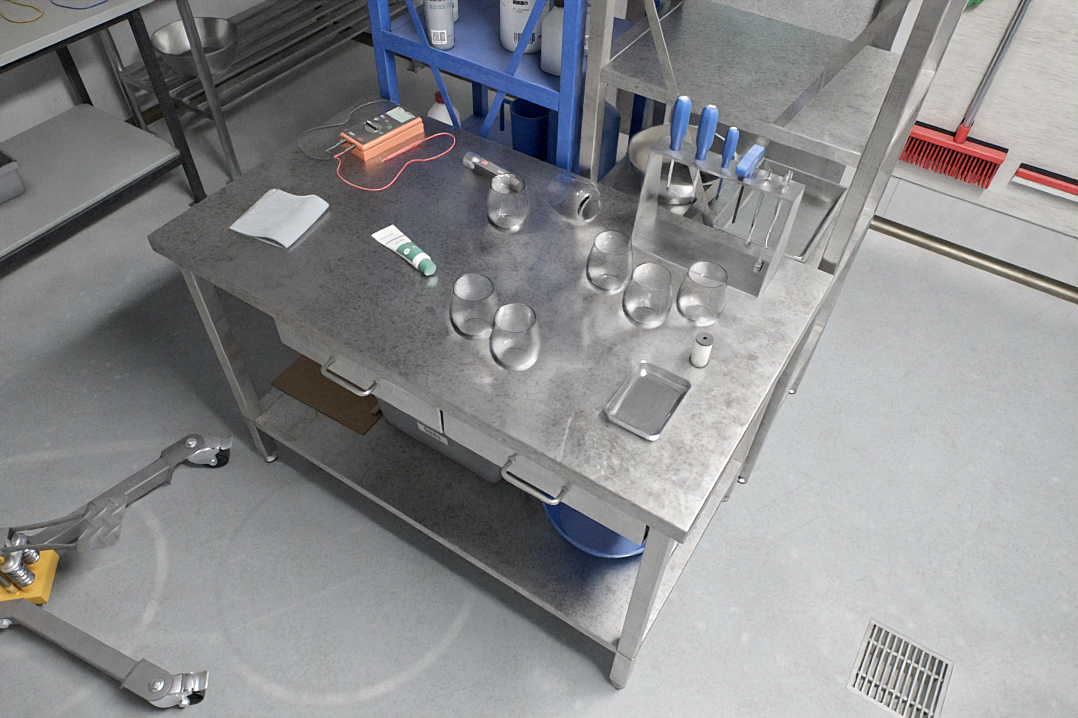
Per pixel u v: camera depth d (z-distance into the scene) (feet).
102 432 7.188
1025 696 5.805
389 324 4.585
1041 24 7.335
